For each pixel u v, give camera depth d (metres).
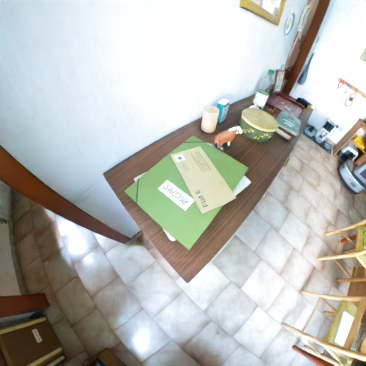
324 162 1.763
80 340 0.616
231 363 0.596
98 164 0.432
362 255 0.604
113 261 1.011
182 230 0.320
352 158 1.647
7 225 0.949
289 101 0.893
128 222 0.858
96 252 1.036
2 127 0.160
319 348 0.542
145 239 1.132
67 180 0.372
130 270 0.986
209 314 0.826
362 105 1.264
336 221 1.221
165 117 0.515
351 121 1.550
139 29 0.232
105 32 0.194
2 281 0.556
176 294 0.907
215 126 0.562
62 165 0.331
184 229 0.321
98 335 0.669
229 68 0.548
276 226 1.214
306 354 0.461
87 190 0.461
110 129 0.384
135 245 1.099
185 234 0.315
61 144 0.296
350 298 0.438
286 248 1.094
